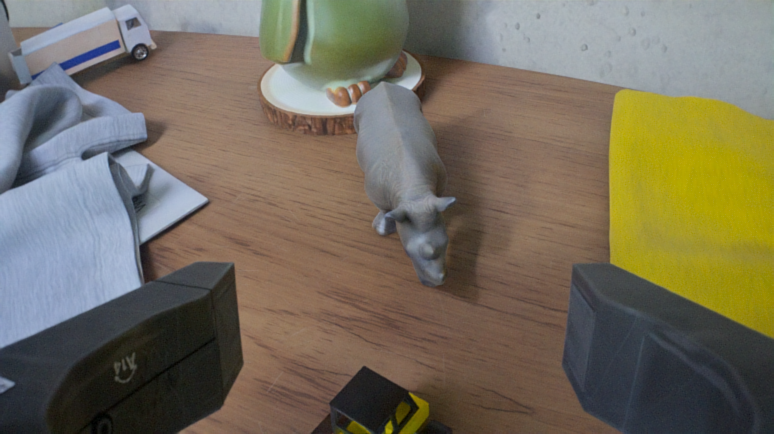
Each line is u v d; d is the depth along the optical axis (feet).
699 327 0.292
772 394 0.216
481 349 0.788
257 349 0.814
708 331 0.286
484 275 0.896
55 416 0.222
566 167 1.094
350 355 0.797
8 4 2.260
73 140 1.135
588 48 1.375
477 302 0.855
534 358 0.768
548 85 1.349
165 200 1.081
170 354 0.330
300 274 0.926
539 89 1.336
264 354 0.806
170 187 1.115
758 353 0.255
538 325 0.812
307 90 1.307
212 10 1.803
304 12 1.114
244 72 1.520
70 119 1.264
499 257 0.923
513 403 0.717
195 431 0.710
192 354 0.344
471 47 1.517
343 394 0.600
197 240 1.006
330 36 1.128
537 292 0.860
